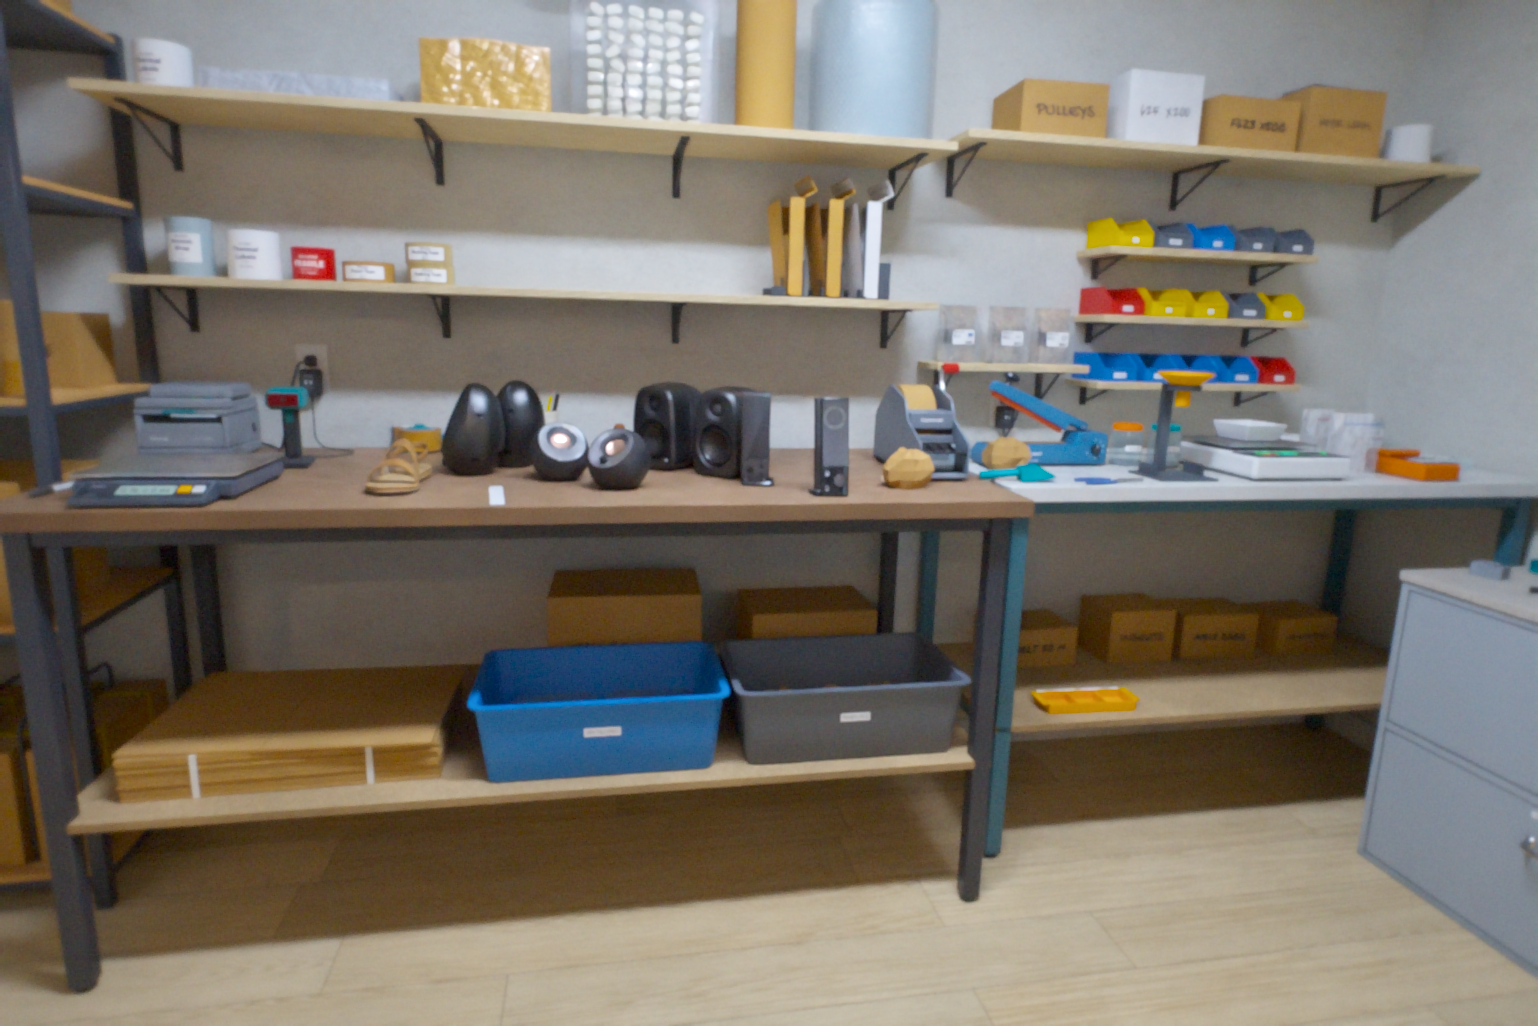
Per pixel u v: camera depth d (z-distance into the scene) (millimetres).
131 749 1653
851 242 2218
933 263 2409
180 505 1493
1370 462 2266
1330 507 2120
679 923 1870
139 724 2065
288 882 1969
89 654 2199
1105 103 2172
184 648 2202
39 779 1540
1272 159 2271
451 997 1649
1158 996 1701
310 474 1816
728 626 2504
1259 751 2726
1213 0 2413
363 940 1793
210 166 2042
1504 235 2331
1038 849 2175
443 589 2332
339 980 1683
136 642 2214
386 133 2056
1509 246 2319
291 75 1790
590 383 2300
